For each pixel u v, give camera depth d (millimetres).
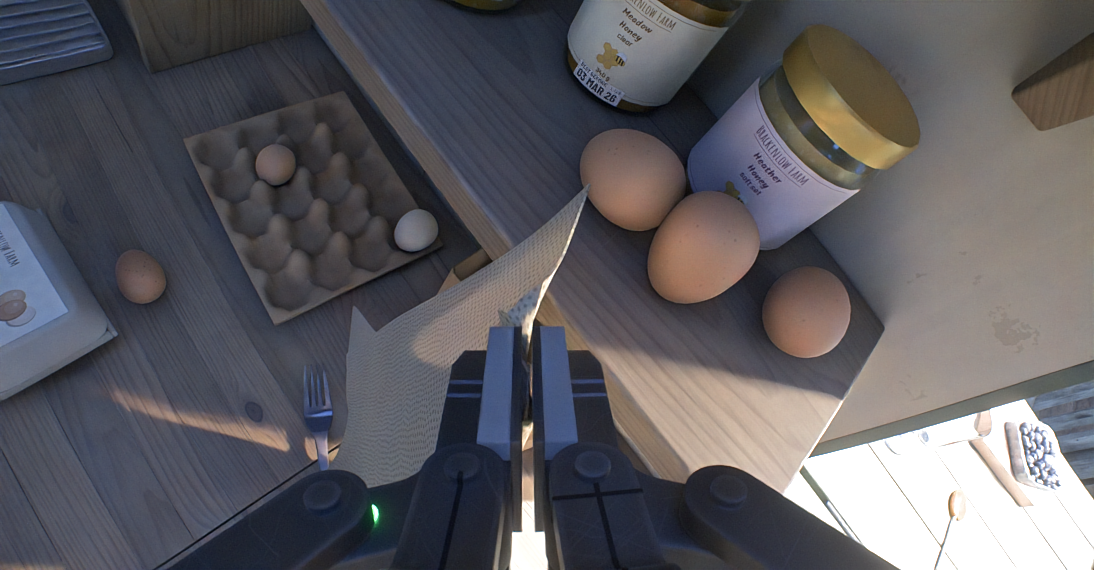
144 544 379
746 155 238
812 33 212
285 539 59
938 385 312
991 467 731
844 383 281
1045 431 770
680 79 275
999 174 237
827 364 281
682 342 245
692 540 69
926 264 286
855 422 374
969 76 227
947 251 274
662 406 226
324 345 519
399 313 567
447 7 279
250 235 525
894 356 327
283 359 496
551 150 263
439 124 242
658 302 250
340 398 504
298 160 584
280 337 503
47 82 495
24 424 375
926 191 268
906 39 239
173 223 499
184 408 437
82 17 539
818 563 60
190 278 486
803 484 566
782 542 63
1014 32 205
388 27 255
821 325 234
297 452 466
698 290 225
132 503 388
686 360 242
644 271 254
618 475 73
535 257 150
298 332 513
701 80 336
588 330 227
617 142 229
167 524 393
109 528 373
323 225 561
